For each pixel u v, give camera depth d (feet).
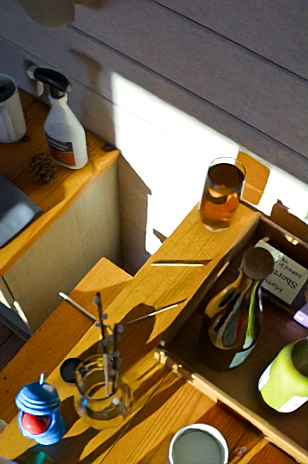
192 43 2.667
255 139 2.901
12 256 3.466
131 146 3.781
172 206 4.037
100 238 4.636
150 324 2.963
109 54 3.160
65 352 3.871
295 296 2.900
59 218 3.770
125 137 3.743
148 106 3.304
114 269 4.204
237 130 2.941
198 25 2.565
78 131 3.523
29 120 4.018
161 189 3.952
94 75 3.423
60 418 2.687
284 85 2.491
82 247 4.411
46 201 3.675
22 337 5.203
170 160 3.595
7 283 3.650
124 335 2.928
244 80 2.632
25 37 3.602
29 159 3.843
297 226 3.235
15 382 3.753
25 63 3.857
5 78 3.682
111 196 4.329
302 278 2.954
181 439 2.651
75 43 3.293
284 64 2.404
